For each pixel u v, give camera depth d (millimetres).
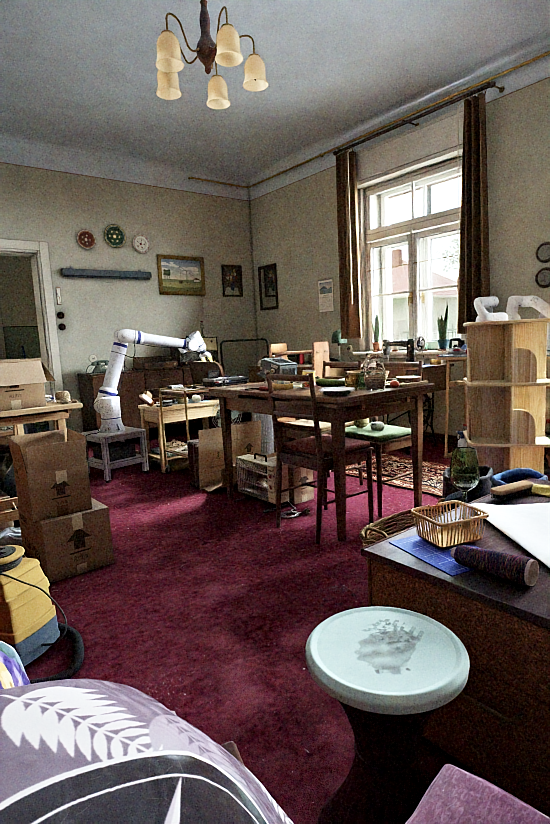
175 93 2788
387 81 4353
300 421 3636
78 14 3283
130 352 5912
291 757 1314
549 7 3452
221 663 1713
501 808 633
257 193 6613
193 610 2062
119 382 5371
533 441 2703
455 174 4705
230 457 3457
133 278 5813
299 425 3504
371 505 2877
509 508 1660
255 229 6738
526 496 1773
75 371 5545
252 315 6937
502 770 1153
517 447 2911
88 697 380
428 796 654
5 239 5021
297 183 6018
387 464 4193
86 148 5419
